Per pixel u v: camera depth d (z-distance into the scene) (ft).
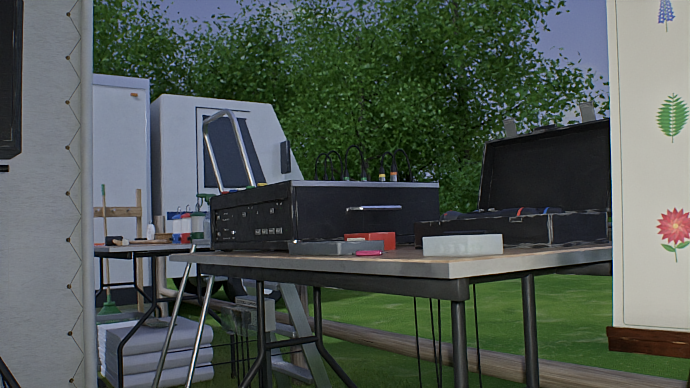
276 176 20.390
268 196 4.657
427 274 2.542
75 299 7.961
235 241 5.318
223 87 108.982
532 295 3.658
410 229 4.951
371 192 4.750
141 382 9.533
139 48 105.327
